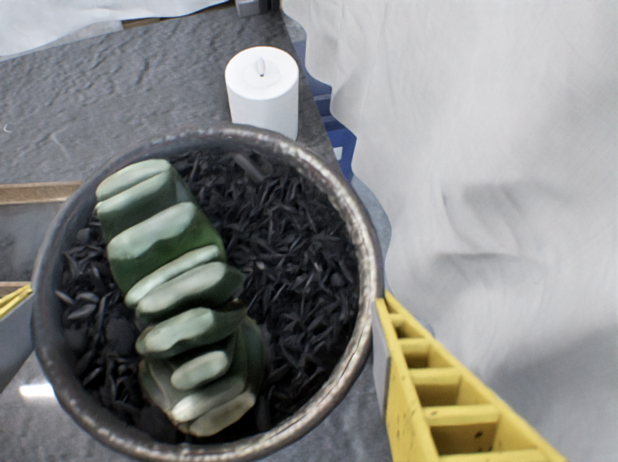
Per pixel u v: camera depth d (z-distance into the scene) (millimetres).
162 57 620
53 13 600
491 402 80
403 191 455
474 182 274
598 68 165
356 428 422
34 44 622
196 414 107
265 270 130
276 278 131
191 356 117
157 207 126
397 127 412
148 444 110
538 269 261
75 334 124
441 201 327
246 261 136
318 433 419
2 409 412
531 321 255
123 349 123
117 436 110
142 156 145
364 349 117
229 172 146
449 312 411
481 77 253
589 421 222
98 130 562
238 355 121
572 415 238
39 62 614
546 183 226
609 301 182
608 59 160
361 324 122
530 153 221
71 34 1837
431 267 375
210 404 109
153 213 127
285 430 111
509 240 280
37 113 573
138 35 639
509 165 238
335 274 129
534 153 219
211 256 121
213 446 112
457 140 291
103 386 119
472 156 272
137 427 117
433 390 90
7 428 404
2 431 402
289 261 135
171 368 122
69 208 136
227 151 148
